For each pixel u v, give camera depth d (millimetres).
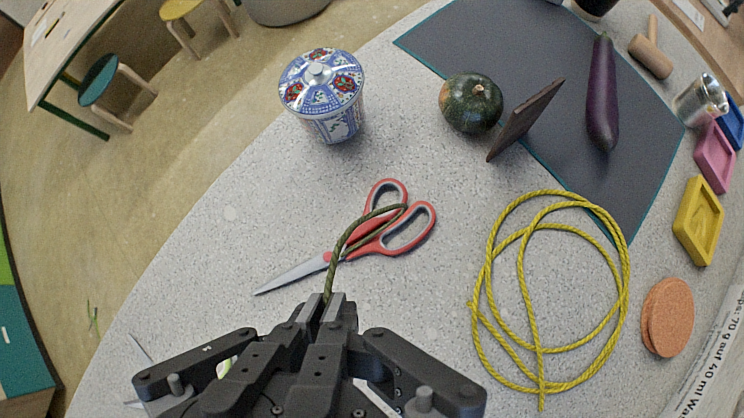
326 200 355
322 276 349
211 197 362
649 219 336
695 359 316
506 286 340
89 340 1245
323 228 353
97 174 1308
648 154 340
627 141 342
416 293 344
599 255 337
